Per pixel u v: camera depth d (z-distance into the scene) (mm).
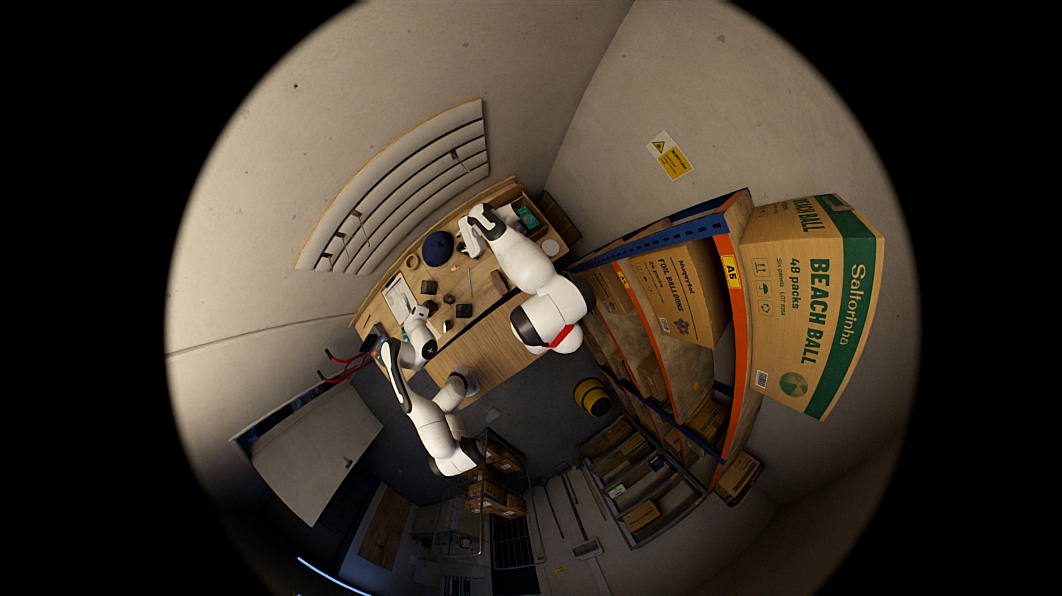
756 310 205
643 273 574
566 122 506
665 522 907
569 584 614
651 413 1363
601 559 846
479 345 1055
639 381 1252
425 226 792
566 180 1009
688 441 926
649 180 537
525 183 1057
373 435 1536
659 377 1069
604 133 469
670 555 494
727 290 401
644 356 1218
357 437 1241
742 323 239
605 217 1025
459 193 736
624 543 933
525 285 381
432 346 526
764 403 448
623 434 2179
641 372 1173
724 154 166
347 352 1011
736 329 264
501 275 1043
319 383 710
